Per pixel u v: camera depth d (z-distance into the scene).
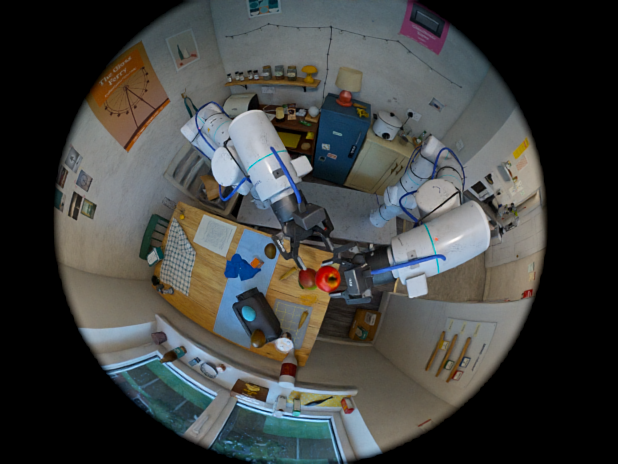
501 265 0.966
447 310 0.550
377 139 1.059
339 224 1.109
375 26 0.309
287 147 1.506
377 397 0.344
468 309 0.380
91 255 0.251
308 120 1.207
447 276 1.479
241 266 0.848
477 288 1.326
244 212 1.131
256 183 0.289
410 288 0.192
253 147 0.263
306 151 1.491
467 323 0.328
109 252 0.435
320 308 0.792
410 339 0.739
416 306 0.881
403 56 0.458
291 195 0.295
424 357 0.491
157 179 0.831
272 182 0.276
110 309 0.220
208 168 1.439
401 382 0.435
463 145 0.627
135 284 0.634
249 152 0.267
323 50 0.662
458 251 0.145
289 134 1.544
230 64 0.849
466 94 0.361
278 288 0.828
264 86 1.107
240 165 0.315
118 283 0.454
